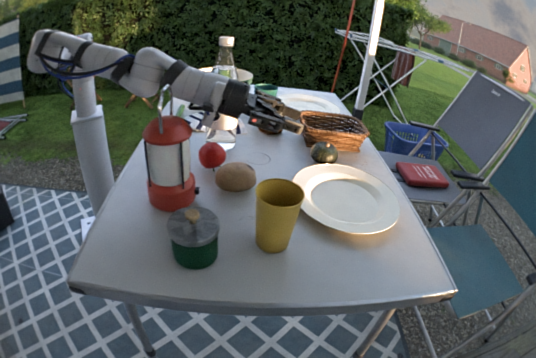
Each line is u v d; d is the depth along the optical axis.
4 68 2.364
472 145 1.117
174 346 0.965
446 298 0.456
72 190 1.629
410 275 0.483
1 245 1.121
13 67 2.410
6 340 0.708
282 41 3.182
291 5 2.923
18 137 2.146
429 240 0.566
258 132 0.894
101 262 0.434
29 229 1.281
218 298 0.419
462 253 0.916
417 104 4.163
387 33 3.029
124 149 2.111
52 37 0.460
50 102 2.903
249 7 2.922
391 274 0.485
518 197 0.795
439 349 0.994
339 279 0.471
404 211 0.644
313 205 0.609
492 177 0.932
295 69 3.299
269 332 1.077
